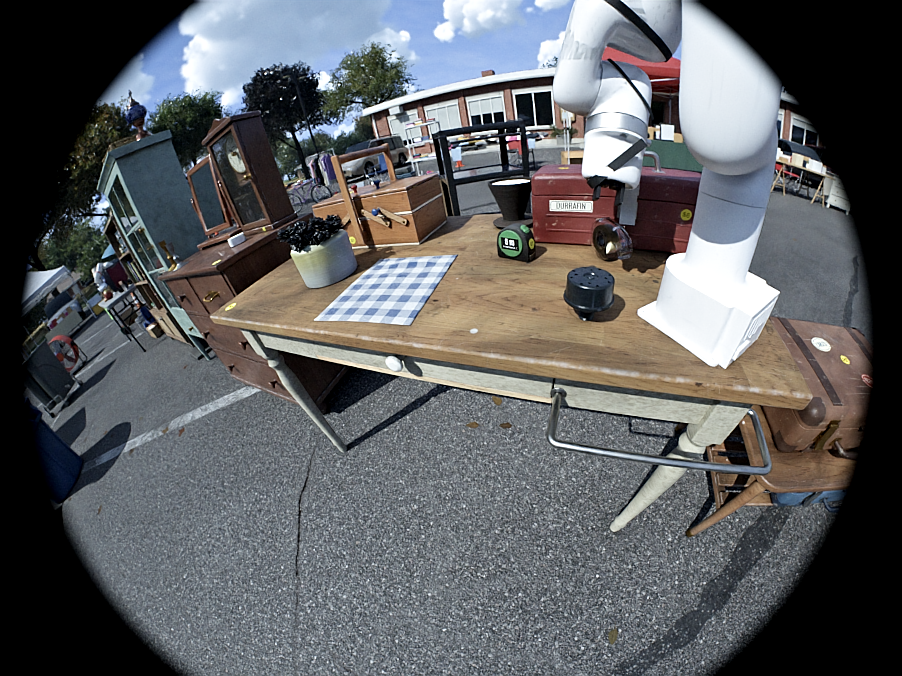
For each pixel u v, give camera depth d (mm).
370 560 786
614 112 240
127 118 739
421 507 912
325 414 1321
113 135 9822
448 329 402
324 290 596
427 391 1330
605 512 774
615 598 572
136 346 2713
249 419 1372
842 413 257
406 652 558
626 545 678
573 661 471
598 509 787
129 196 894
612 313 365
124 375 2161
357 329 445
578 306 334
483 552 764
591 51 196
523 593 648
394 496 957
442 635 589
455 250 629
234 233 1083
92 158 9117
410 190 628
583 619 553
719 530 604
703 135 138
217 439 1287
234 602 662
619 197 293
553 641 527
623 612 536
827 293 1217
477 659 525
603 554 678
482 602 649
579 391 403
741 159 128
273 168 888
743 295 232
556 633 542
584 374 309
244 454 1190
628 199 440
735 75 89
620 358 302
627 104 230
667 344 302
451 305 450
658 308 330
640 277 424
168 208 1097
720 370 253
